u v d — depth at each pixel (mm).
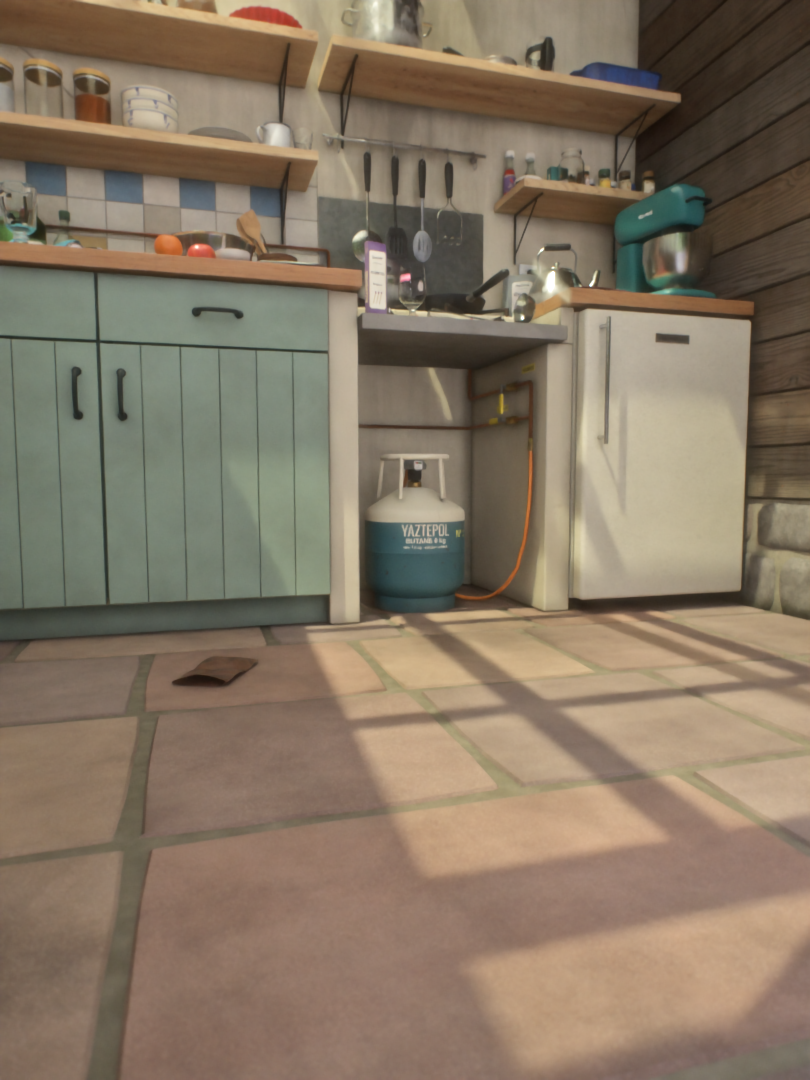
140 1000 528
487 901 651
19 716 1159
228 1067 468
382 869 705
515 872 699
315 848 744
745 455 2125
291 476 1794
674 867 707
